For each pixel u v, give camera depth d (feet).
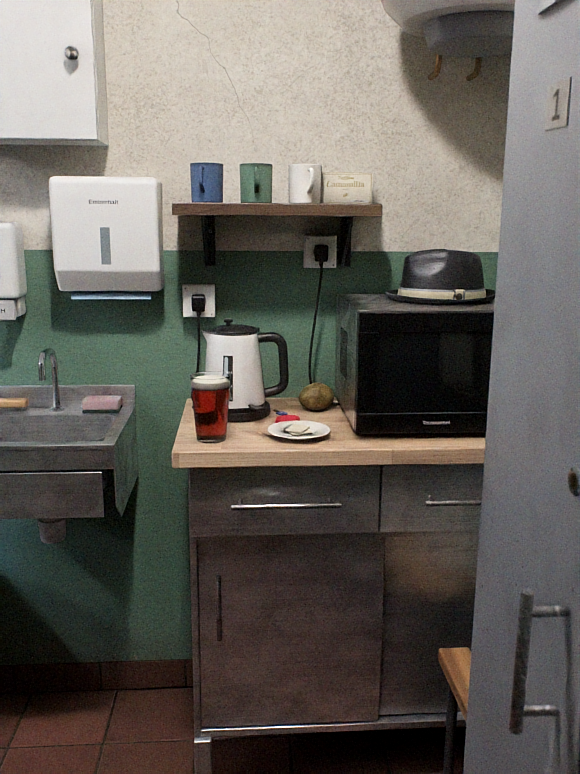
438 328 5.377
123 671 7.320
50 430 6.403
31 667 7.240
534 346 2.415
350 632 5.840
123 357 6.638
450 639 5.988
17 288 6.153
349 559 5.701
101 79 5.905
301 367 6.776
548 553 2.314
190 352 6.671
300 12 6.115
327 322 6.701
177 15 6.054
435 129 6.395
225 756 6.472
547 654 2.327
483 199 6.556
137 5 6.016
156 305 6.556
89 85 5.659
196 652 5.761
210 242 6.452
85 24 5.564
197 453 5.237
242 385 5.956
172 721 6.914
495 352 2.790
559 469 2.229
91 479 5.618
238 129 6.281
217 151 6.309
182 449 5.267
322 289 6.632
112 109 6.176
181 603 7.207
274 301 6.624
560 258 2.212
